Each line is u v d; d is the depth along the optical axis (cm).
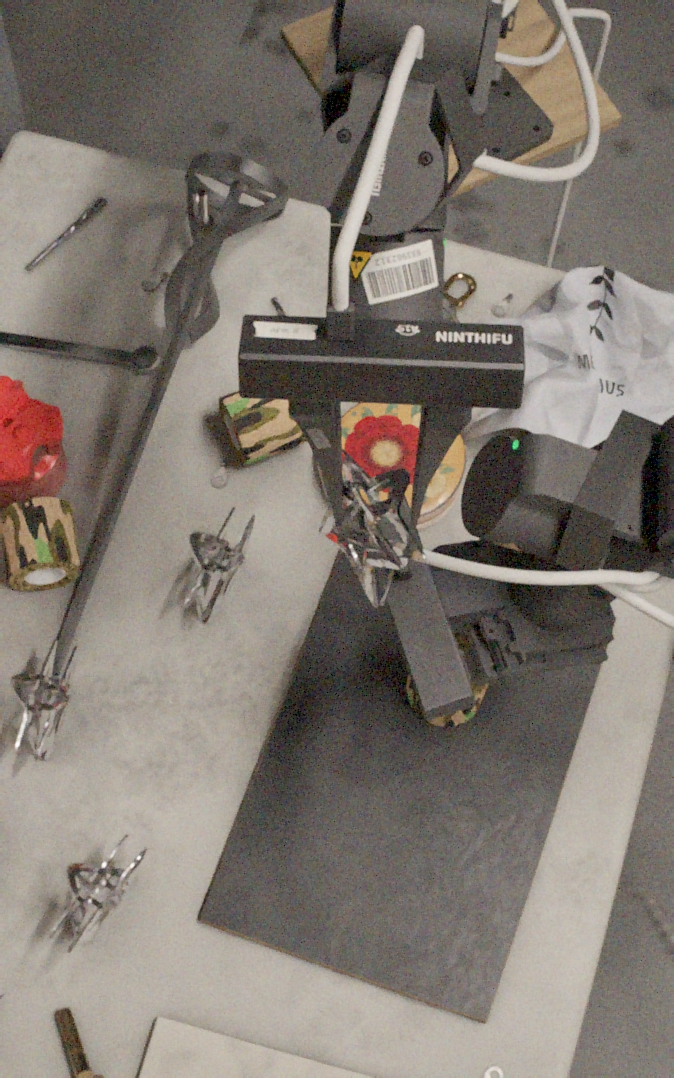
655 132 228.7
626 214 223.6
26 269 133.1
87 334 131.0
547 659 102.5
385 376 74.9
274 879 114.6
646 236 222.4
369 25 80.1
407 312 82.7
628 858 191.3
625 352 127.8
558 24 235.3
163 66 231.0
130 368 130.0
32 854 115.8
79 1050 109.6
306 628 122.4
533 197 224.2
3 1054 110.7
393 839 115.9
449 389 75.3
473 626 100.8
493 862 115.4
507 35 141.1
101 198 135.2
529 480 89.2
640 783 119.1
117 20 233.9
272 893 114.3
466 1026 112.1
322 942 113.1
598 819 117.6
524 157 136.5
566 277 127.9
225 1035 110.7
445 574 97.5
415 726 118.9
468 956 113.0
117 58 231.4
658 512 90.0
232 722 119.7
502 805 116.9
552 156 226.8
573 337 125.1
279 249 134.2
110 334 131.0
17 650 121.3
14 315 131.5
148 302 132.2
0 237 134.2
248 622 122.5
